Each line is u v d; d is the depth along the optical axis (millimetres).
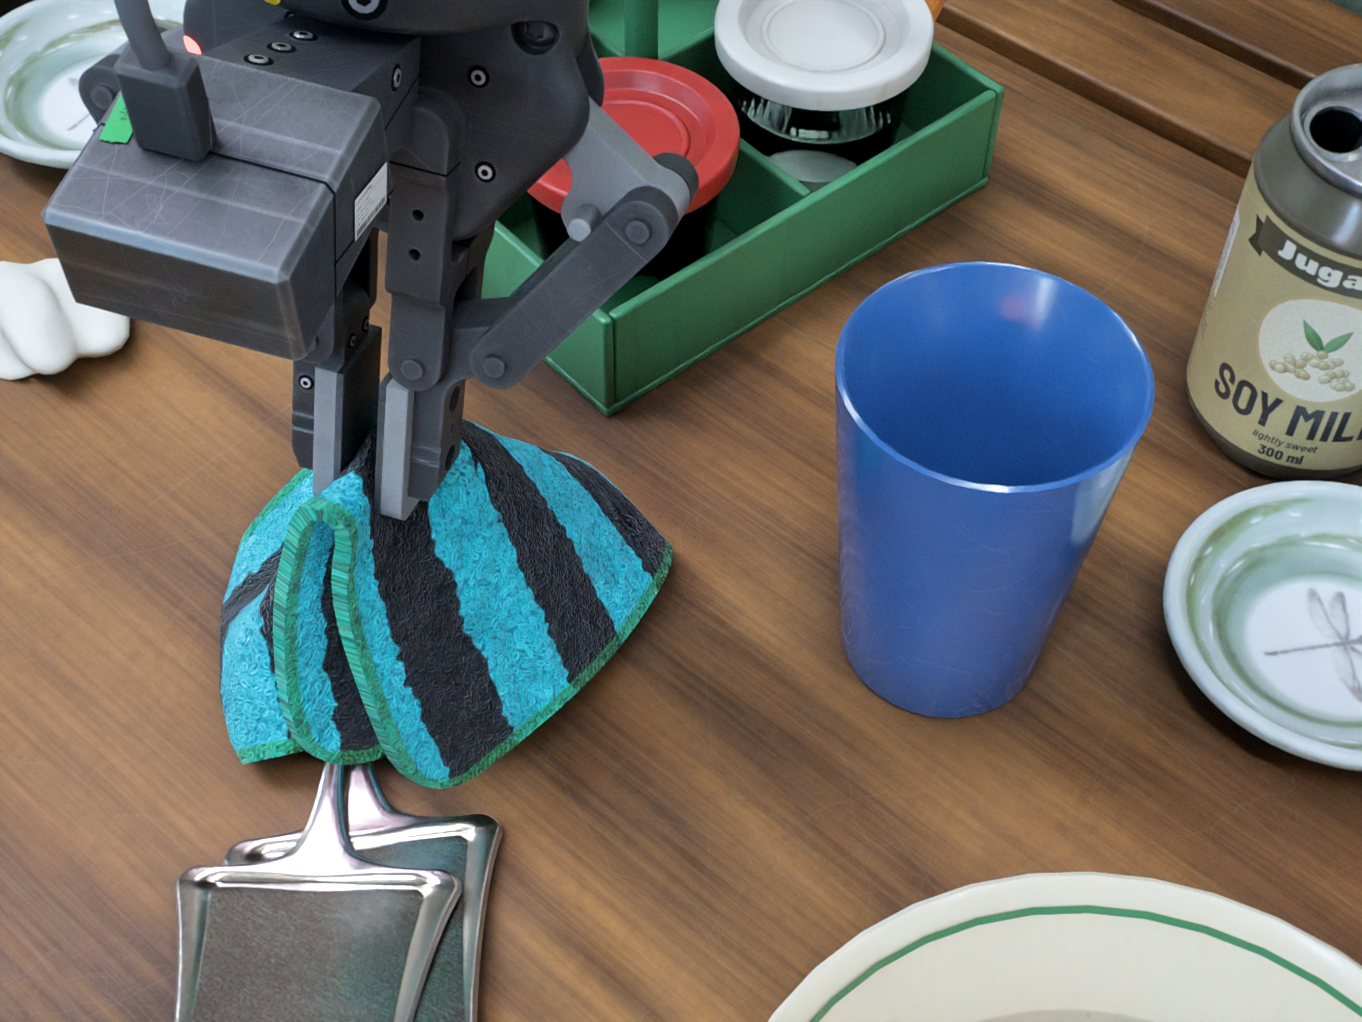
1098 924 414
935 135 617
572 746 513
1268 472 570
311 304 308
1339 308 512
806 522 564
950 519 441
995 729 518
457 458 460
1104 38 1203
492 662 476
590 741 514
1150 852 495
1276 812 503
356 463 425
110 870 489
